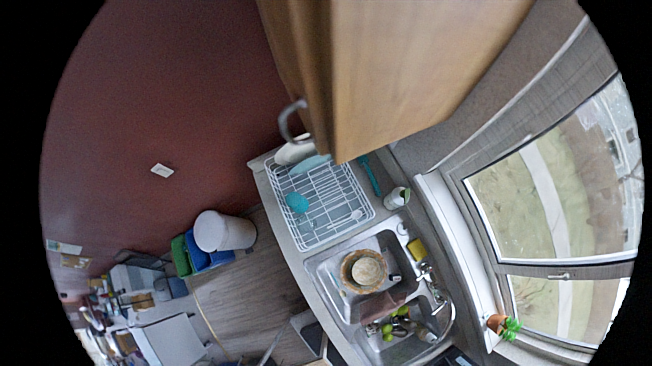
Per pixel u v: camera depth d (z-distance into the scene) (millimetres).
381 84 159
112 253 603
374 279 787
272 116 715
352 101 168
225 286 1420
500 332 326
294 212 727
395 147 681
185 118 448
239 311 1352
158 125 380
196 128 520
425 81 180
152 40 149
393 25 91
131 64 146
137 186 488
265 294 1428
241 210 1514
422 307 750
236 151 790
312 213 750
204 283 1406
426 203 640
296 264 691
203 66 336
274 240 1582
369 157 831
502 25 90
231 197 1188
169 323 841
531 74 121
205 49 292
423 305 726
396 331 706
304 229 731
